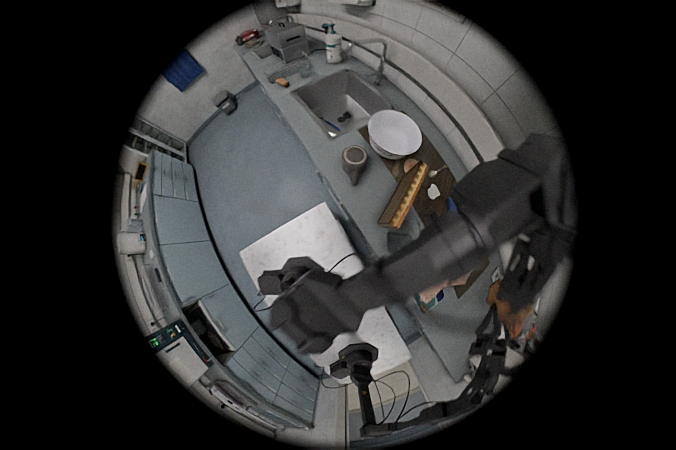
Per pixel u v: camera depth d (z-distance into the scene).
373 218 0.510
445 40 0.167
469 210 0.073
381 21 0.240
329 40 0.391
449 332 0.477
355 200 0.514
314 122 0.533
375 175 0.519
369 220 0.510
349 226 1.407
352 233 1.403
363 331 0.527
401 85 0.521
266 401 0.469
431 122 0.536
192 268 0.861
